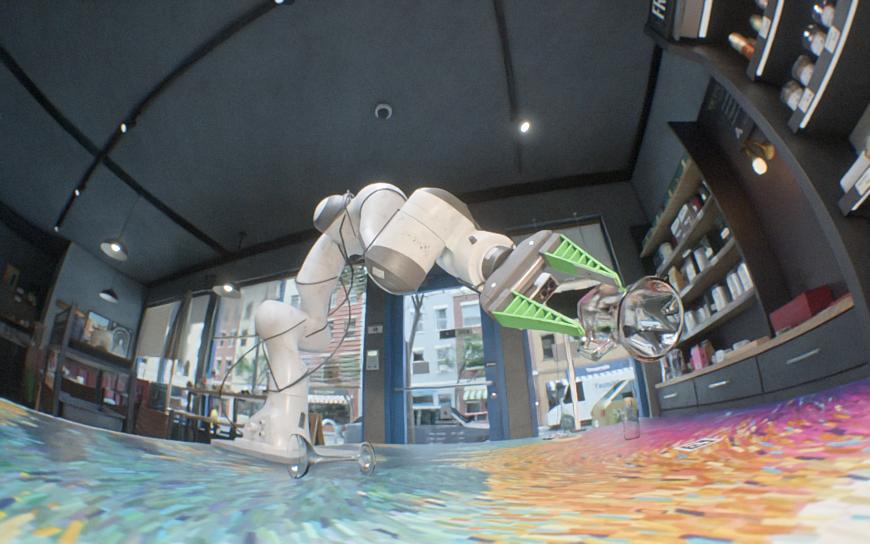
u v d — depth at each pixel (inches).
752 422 11.85
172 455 13.20
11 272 69.42
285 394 26.88
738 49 20.54
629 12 48.49
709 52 24.00
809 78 11.51
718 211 49.83
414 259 18.01
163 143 71.56
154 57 45.32
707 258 53.90
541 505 9.93
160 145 71.81
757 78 19.86
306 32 54.11
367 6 50.86
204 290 134.10
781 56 15.61
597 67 64.61
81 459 5.40
